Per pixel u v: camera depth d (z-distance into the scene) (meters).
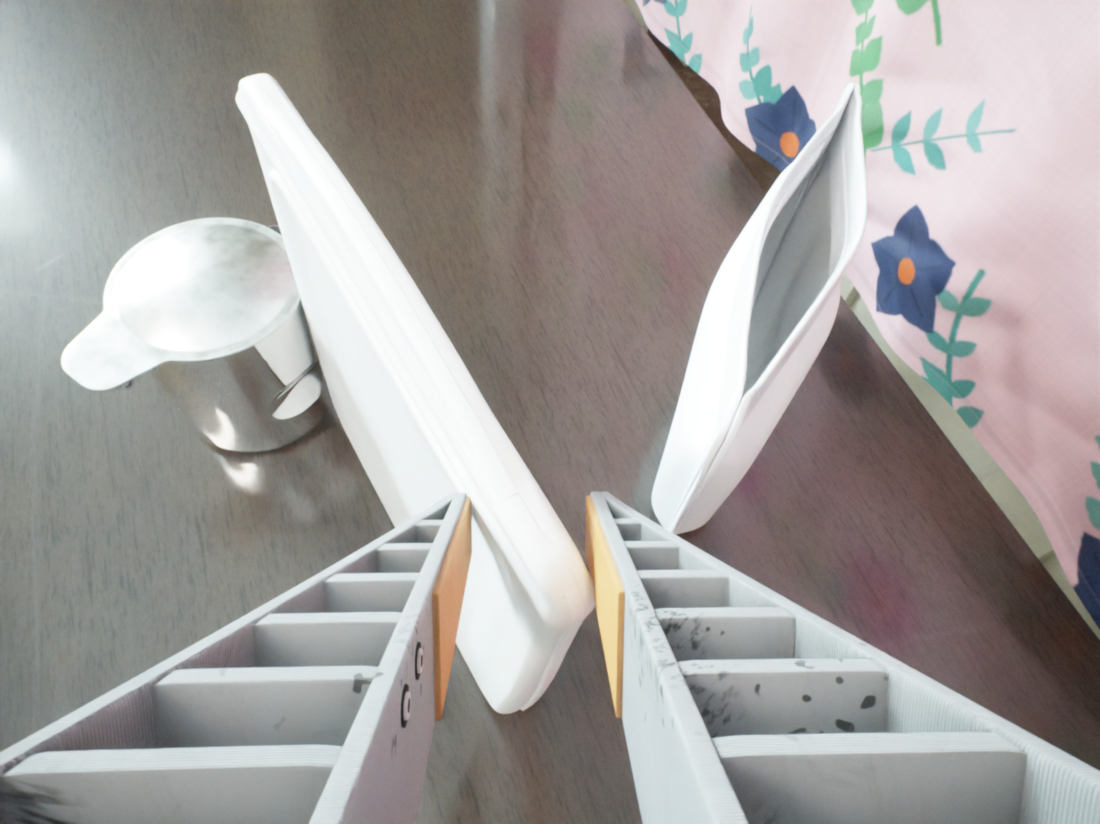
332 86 0.493
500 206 0.446
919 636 0.325
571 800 0.280
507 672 0.219
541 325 0.400
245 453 0.346
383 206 0.438
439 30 0.536
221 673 0.082
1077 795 0.063
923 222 0.370
